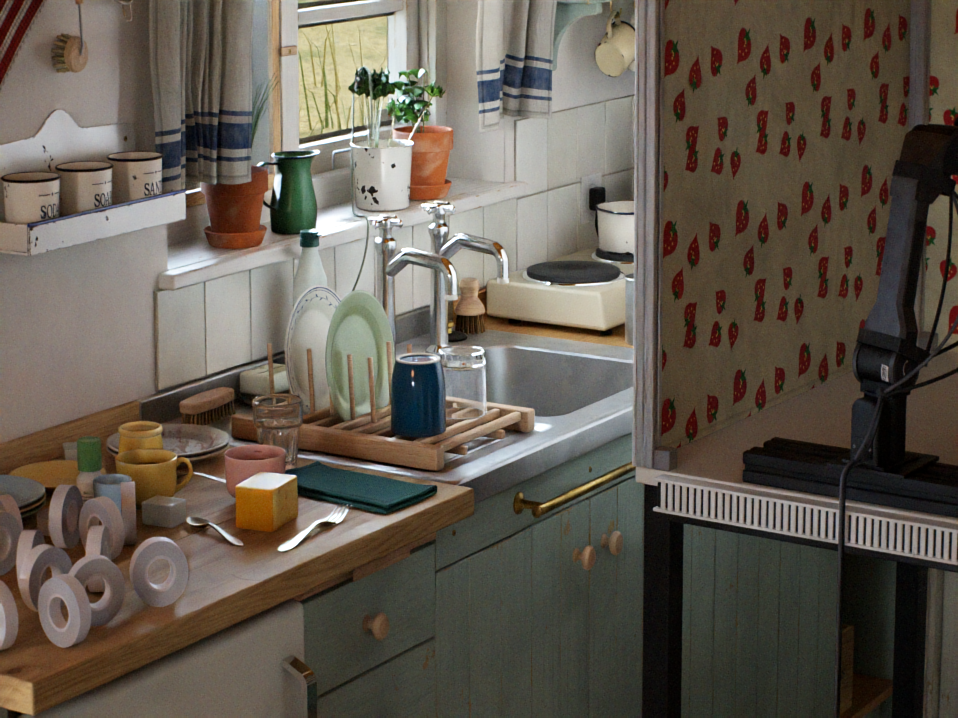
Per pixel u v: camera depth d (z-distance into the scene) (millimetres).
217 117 4027
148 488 3503
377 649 3584
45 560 3063
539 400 4553
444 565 3721
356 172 4569
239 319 4183
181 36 3923
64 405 3833
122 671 2980
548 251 5046
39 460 3765
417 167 4675
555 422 4015
